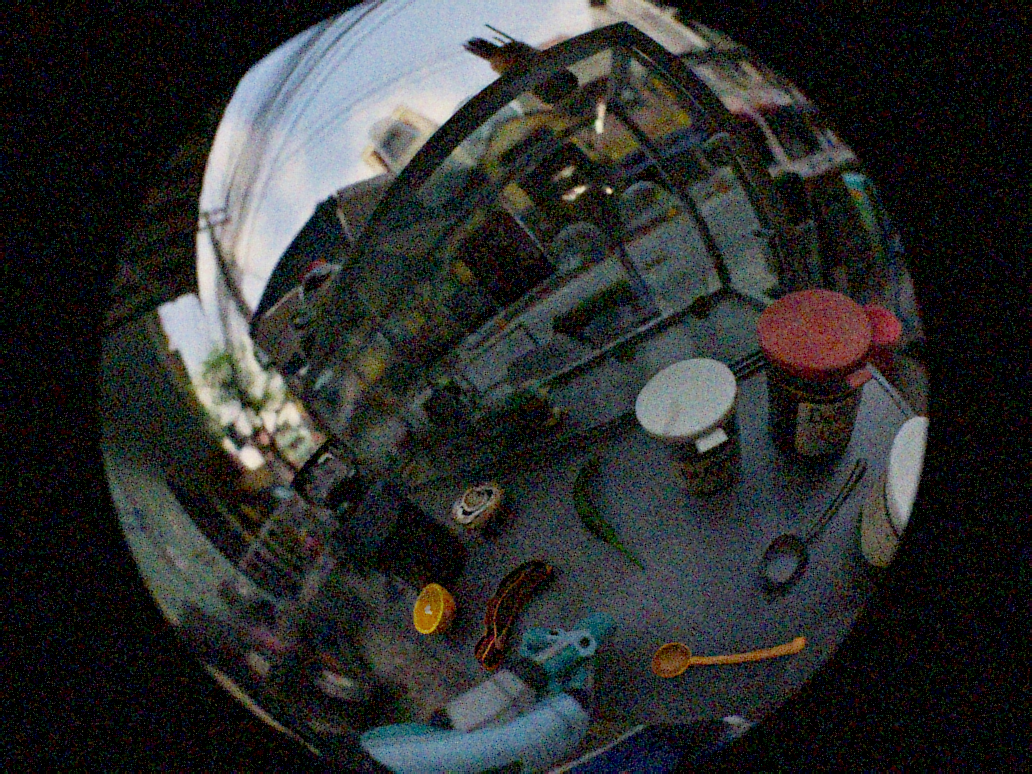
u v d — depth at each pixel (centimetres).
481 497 36.1
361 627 121.3
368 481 30.2
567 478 33.2
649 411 18.6
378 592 35.3
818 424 8.1
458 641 19.1
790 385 9.7
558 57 8.0
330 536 23.0
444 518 45.2
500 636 16.5
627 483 25.6
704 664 5.3
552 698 5.5
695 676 5.2
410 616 26.1
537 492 35.0
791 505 9.7
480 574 27.7
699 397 15.5
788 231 11.0
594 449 34.2
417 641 21.0
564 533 25.8
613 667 9.8
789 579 5.7
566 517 27.7
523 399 44.3
